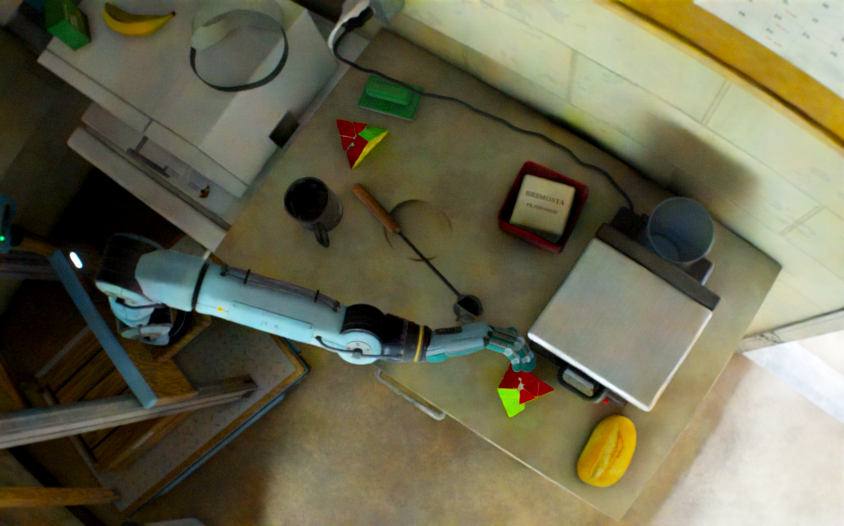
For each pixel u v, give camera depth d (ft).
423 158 4.430
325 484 7.131
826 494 6.458
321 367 7.318
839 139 2.390
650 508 6.700
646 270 3.200
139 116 4.005
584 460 3.905
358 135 4.265
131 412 4.922
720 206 3.942
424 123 4.464
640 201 4.229
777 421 6.661
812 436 6.581
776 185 3.232
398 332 3.831
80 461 6.911
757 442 6.657
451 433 7.062
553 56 3.546
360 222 4.417
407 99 4.351
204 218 4.782
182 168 4.131
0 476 6.642
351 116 4.531
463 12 3.685
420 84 4.508
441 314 4.273
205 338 6.926
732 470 6.648
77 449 6.926
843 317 4.000
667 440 3.998
